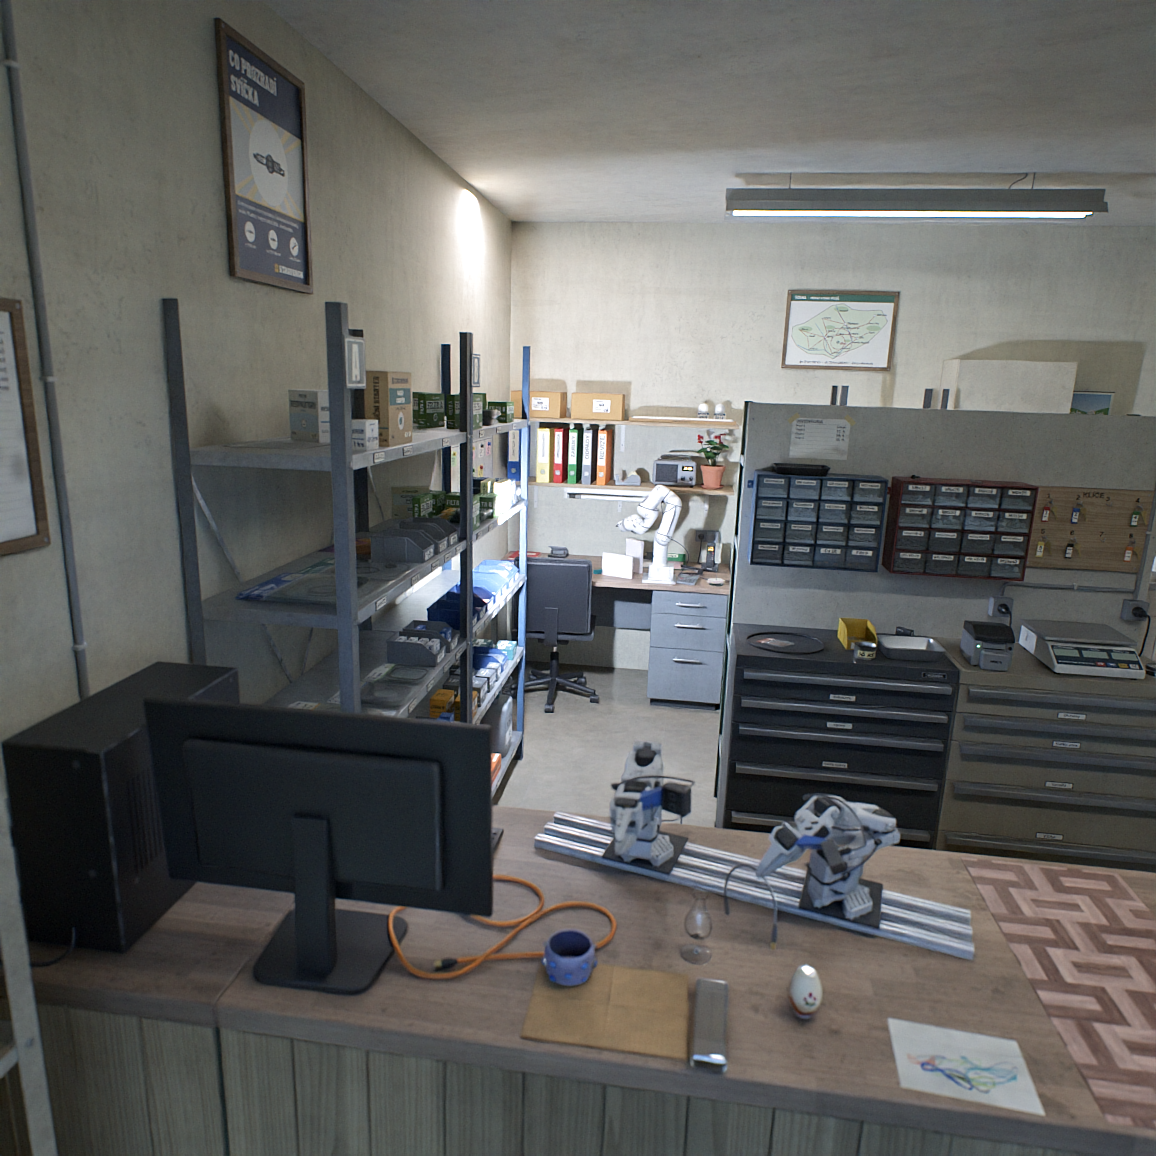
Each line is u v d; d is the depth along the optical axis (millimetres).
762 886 1522
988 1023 1219
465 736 1168
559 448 4814
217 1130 1263
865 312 4680
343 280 2630
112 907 1269
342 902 1449
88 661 1603
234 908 1424
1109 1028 1215
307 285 2358
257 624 2233
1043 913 1480
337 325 1695
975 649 2802
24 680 1449
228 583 2078
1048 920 1460
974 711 2789
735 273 4739
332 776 1193
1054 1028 1214
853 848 1294
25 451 1407
